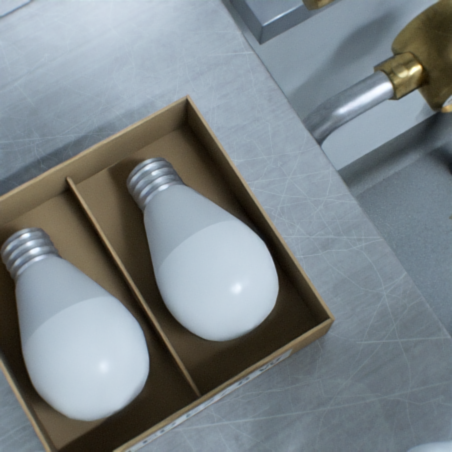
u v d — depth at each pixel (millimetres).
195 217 490
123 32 573
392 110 1292
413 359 520
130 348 468
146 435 470
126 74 565
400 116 1340
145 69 566
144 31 573
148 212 508
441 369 518
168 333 519
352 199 546
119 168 545
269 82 565
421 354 521
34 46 569
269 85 565
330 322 489
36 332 469
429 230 1489
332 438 506
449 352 521
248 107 560
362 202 1499
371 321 525
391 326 525
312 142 555
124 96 561
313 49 949
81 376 456
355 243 538
